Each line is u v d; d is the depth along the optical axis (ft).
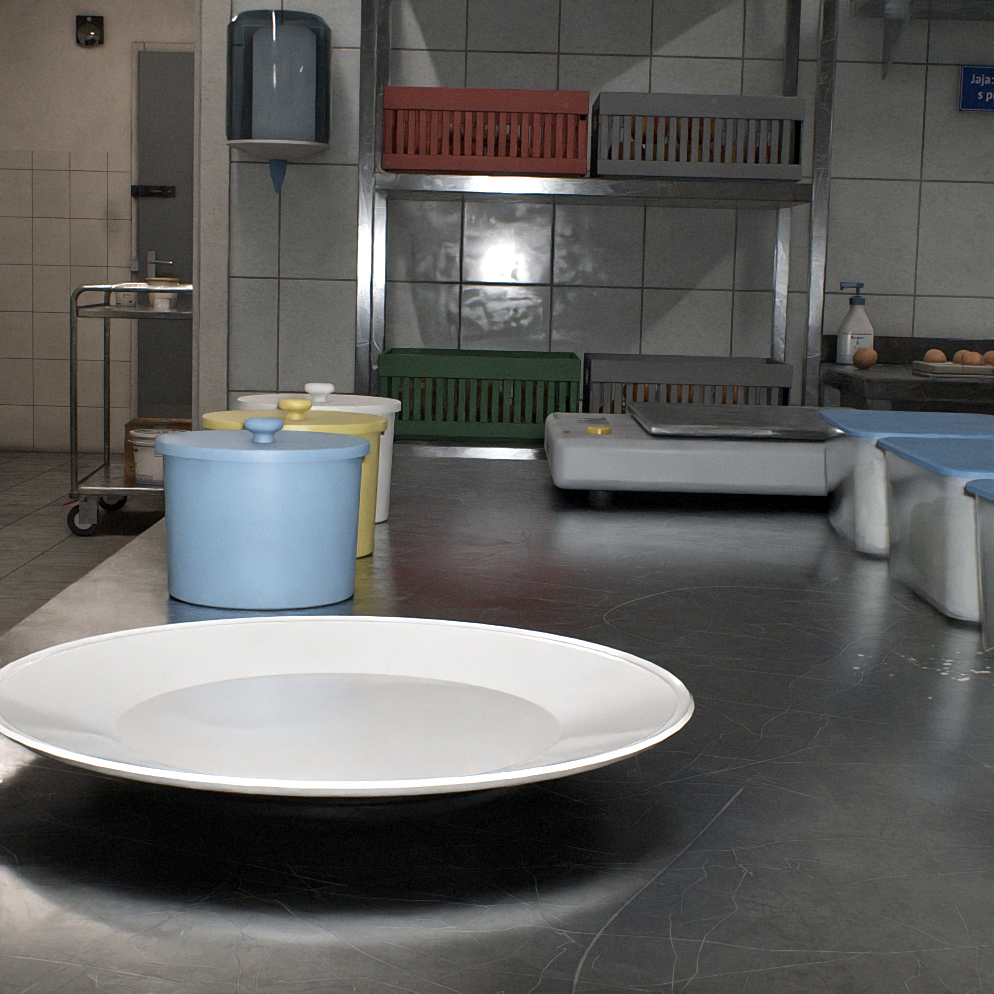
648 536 3.997
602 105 11.348
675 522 4.236
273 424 3.115
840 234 12.810
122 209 30.953
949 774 2.121
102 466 24.006
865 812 1.960
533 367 11.553
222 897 1.644
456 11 12.621
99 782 1.996
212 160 12.705
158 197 30.736
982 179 12.762
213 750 2.026
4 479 27.406
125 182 30.896
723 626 2.987
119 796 1.946
